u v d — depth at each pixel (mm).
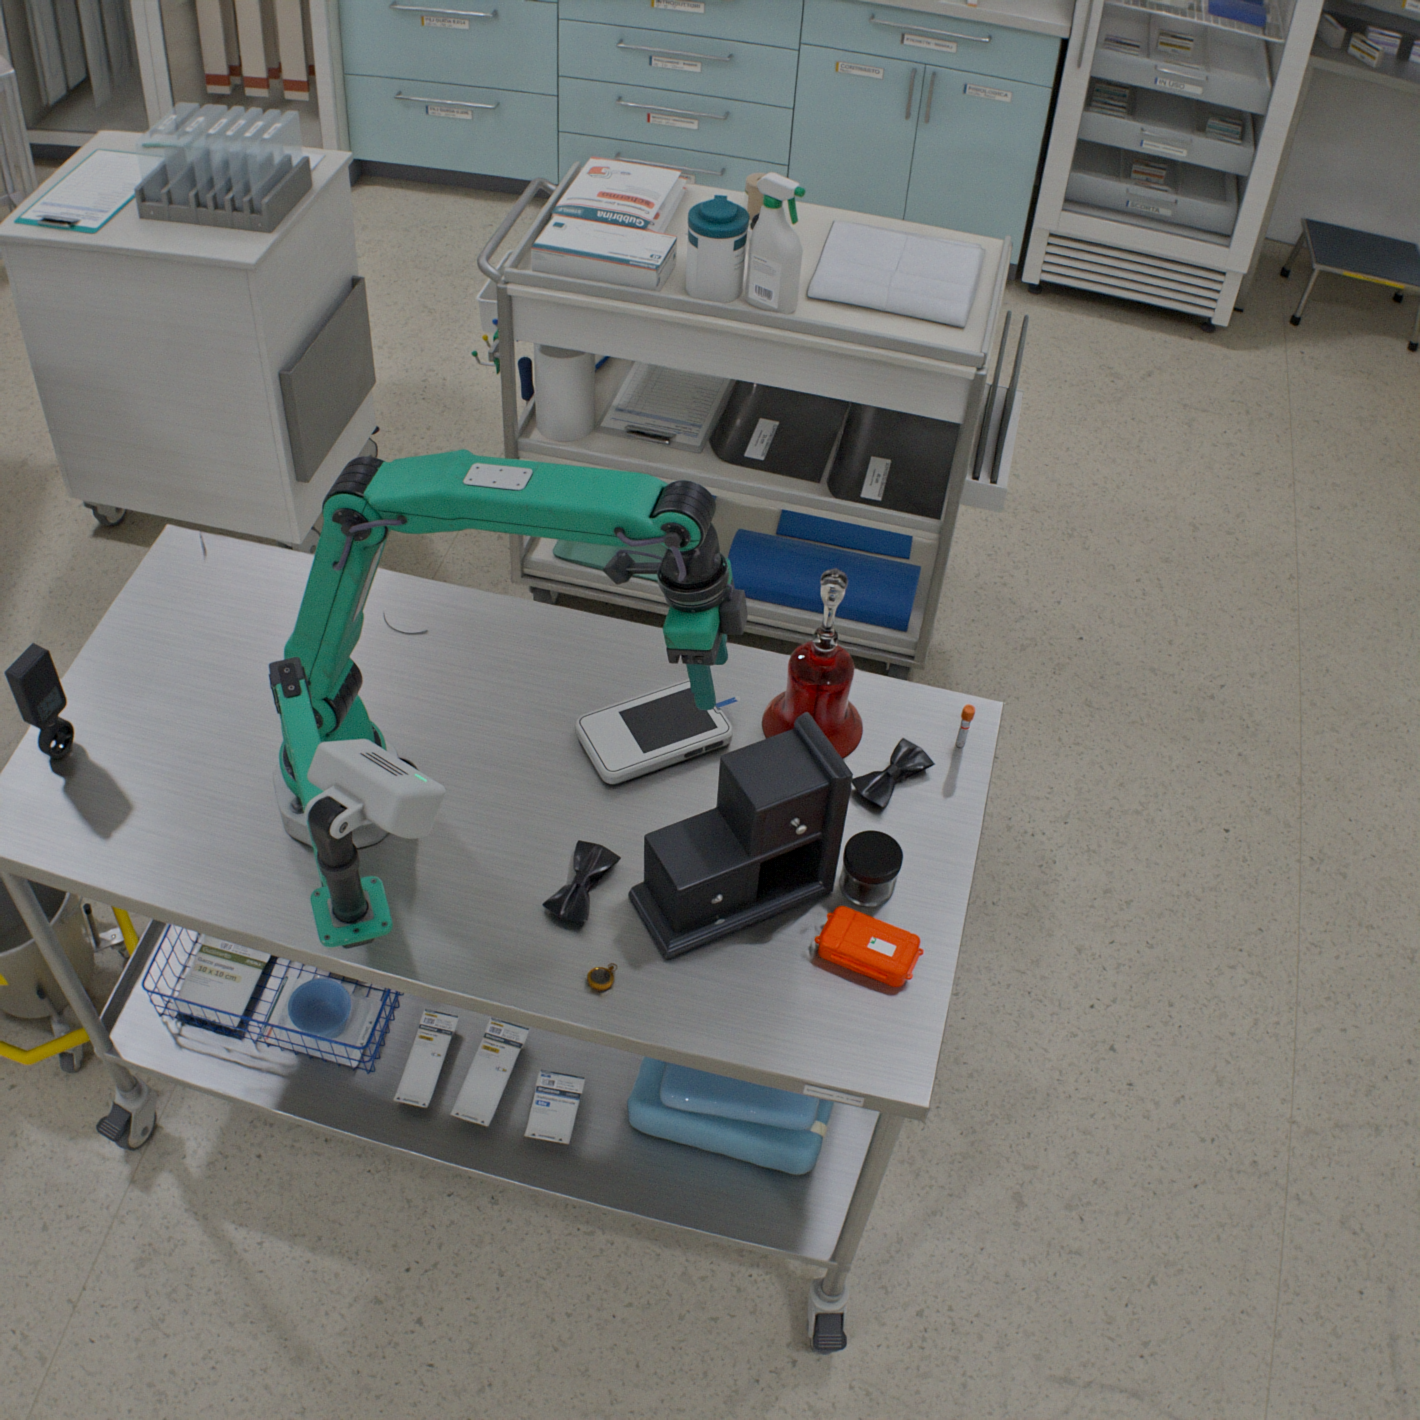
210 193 2848
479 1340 2379
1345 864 3107
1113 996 2878
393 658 2152
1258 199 3917
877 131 4155
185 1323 2349
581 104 4310
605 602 3506
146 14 4262
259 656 2142
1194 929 2987
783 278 2671
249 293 2885
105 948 2732
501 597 2241
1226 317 4280
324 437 3312
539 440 3101
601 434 3122
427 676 2133
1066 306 4414
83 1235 2434
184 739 2036
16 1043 2672
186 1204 2495
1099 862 3088
